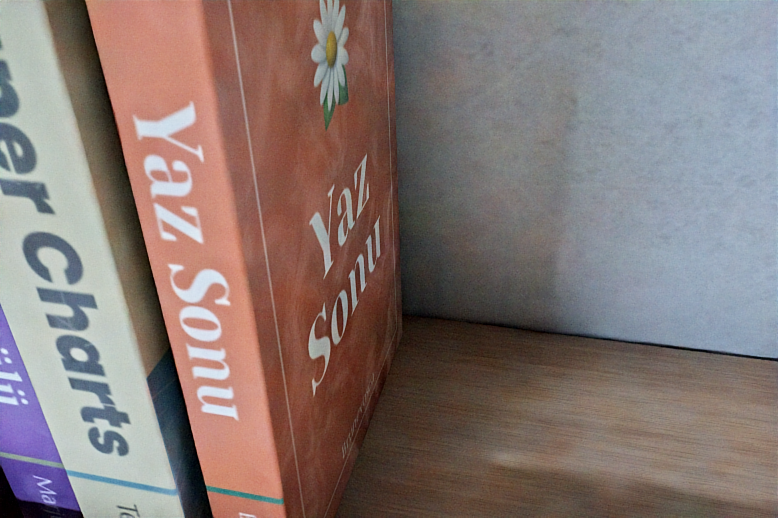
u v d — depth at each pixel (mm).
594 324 373
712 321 356
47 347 204
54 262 186
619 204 335
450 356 365
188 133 165
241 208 176
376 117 285
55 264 186
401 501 295
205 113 161
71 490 253
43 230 181
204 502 245
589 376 350
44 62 155
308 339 235
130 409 209
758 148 307
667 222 334
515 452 314
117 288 185
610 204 336
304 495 248
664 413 329
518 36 306
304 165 215
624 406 334
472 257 369
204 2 149
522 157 334
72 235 179
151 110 164
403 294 391
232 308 190
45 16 150
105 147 173
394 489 300
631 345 367
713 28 287
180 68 157
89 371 205
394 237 337
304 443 242
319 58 217
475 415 332
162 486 226
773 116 299
